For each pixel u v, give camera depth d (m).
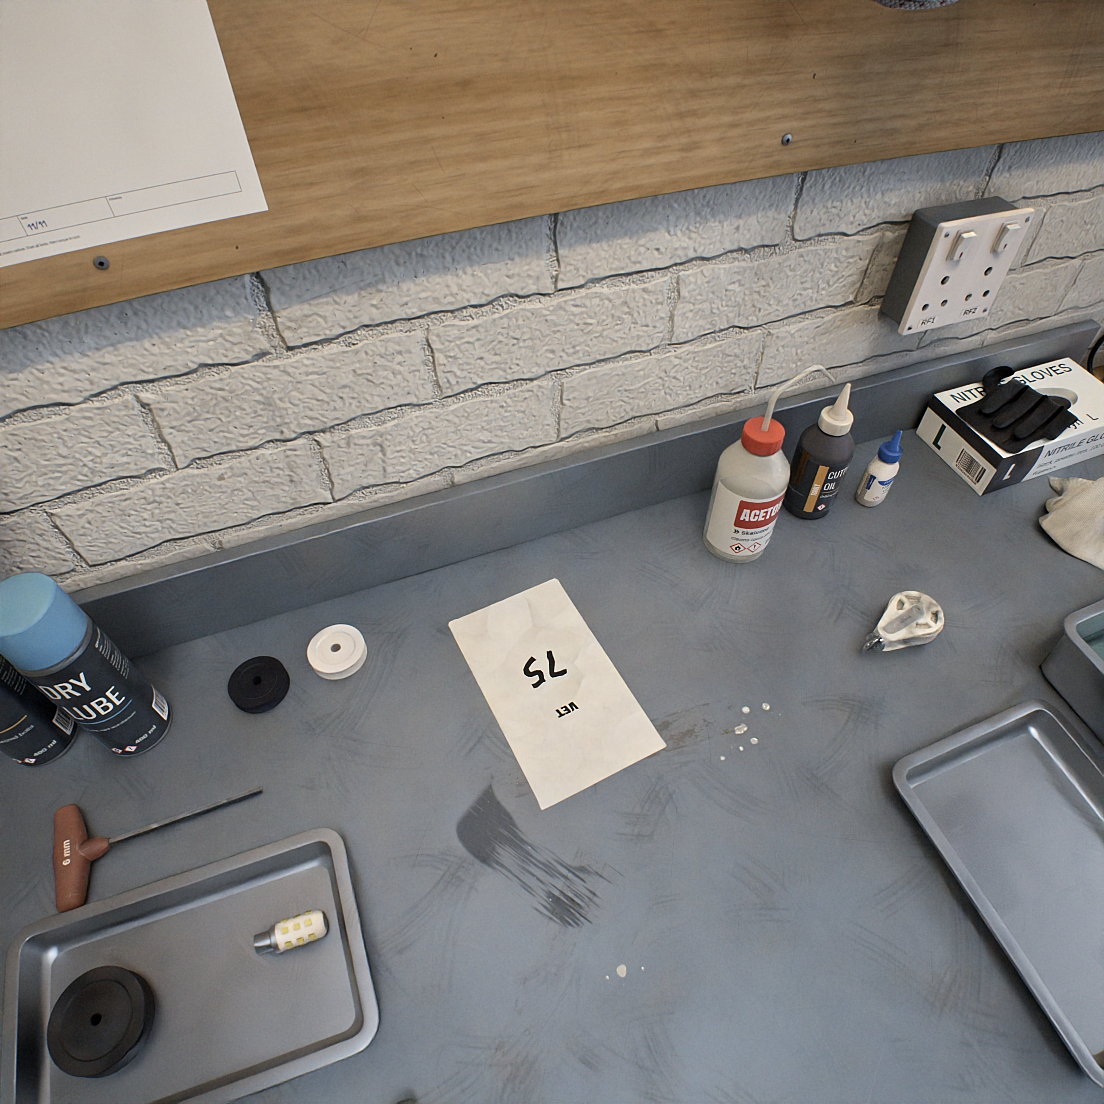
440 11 0.407
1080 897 0.551
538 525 0.793
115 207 0.418
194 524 0.641
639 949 0.541
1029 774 0.620
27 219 0.404
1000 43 0.550
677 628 0.731
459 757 0.644
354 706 0.678
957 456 0.863
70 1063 0.472
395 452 0.667
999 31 0.541
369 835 0.599
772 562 0.785
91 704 0.571
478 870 0.580
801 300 0.711
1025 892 0.555
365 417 0.625
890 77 0.541
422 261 0.539
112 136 0.391
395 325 0.570
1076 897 0.551
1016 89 0.589
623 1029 0.506
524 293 0.592
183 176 0.421
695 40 0.471
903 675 0.692
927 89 0.560
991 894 0.556
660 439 0.767
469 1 0.408
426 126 0.452
